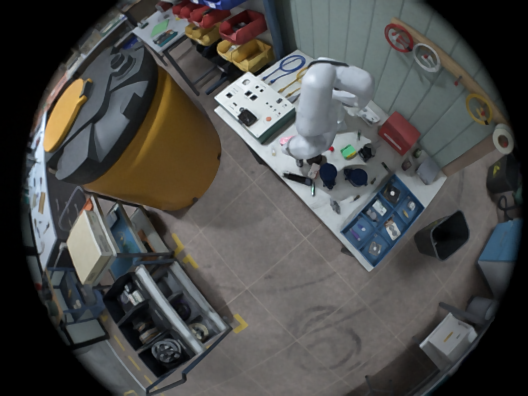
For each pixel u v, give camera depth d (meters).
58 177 0.845
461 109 0.511
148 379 1.667
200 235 1.852
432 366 1.267
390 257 1.582
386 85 0.784
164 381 1.643
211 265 1.793
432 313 1.409
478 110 0.413
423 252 1.434
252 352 1.607
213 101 2.075
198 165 1.607
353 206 0.879
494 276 1.106
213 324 1.497
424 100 0.656
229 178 1.898
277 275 1.701
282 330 1.612
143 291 1.151
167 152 1.232
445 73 0.467
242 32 0.841
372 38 0.619
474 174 1.534
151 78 0.915
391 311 1.495
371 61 0.737
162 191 1.452
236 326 1.671
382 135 0.889
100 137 0.827
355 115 0.943
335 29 0.724
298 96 1.002
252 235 1.785
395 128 0.814
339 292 1.602
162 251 1.703
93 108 0.789
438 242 1.511
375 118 0.922
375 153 0.900
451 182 1.577
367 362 1.432
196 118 1.478
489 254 1.176
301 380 1.490
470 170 1.550
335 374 1.456
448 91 0.513
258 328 1.643
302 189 0.923
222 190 1.889
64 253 1.543
